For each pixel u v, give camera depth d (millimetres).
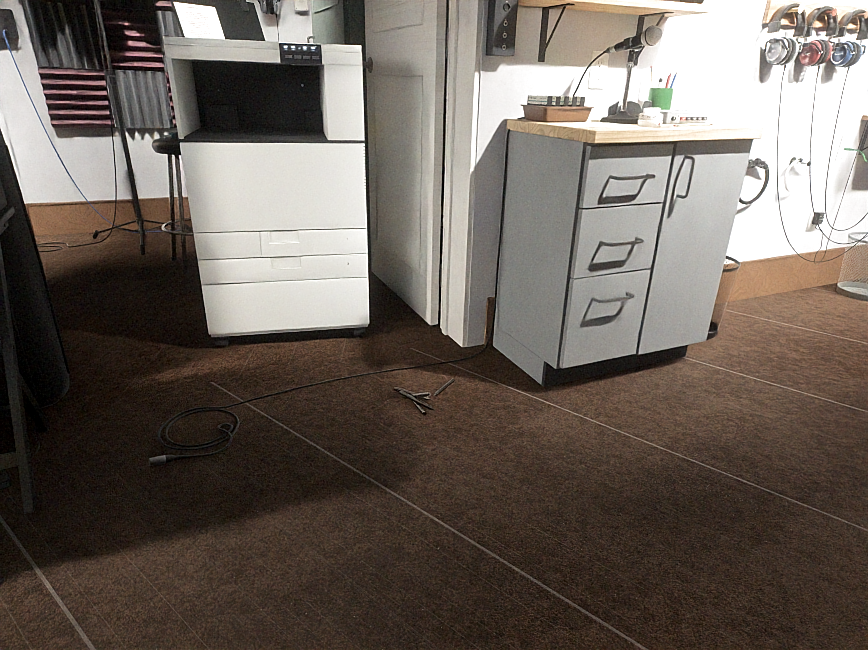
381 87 2381
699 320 1948
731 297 2636
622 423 1671
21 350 1578
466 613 1064
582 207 1567
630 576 1154
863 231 2882
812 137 2474
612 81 1960
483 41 1722
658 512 1328
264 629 1024
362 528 1256
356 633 1021
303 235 1949
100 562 1157
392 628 1031
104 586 1104
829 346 2211
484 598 1095
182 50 1664
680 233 1757
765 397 1835
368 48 2455
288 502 1327
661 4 1734
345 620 1044
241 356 2009
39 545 1195
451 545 1217
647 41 1617
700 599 1108
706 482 1433
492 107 1813
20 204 1561
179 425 1607
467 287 2032
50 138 3244
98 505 1307
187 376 1867
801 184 2507
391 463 1470
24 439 1294
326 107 1809
